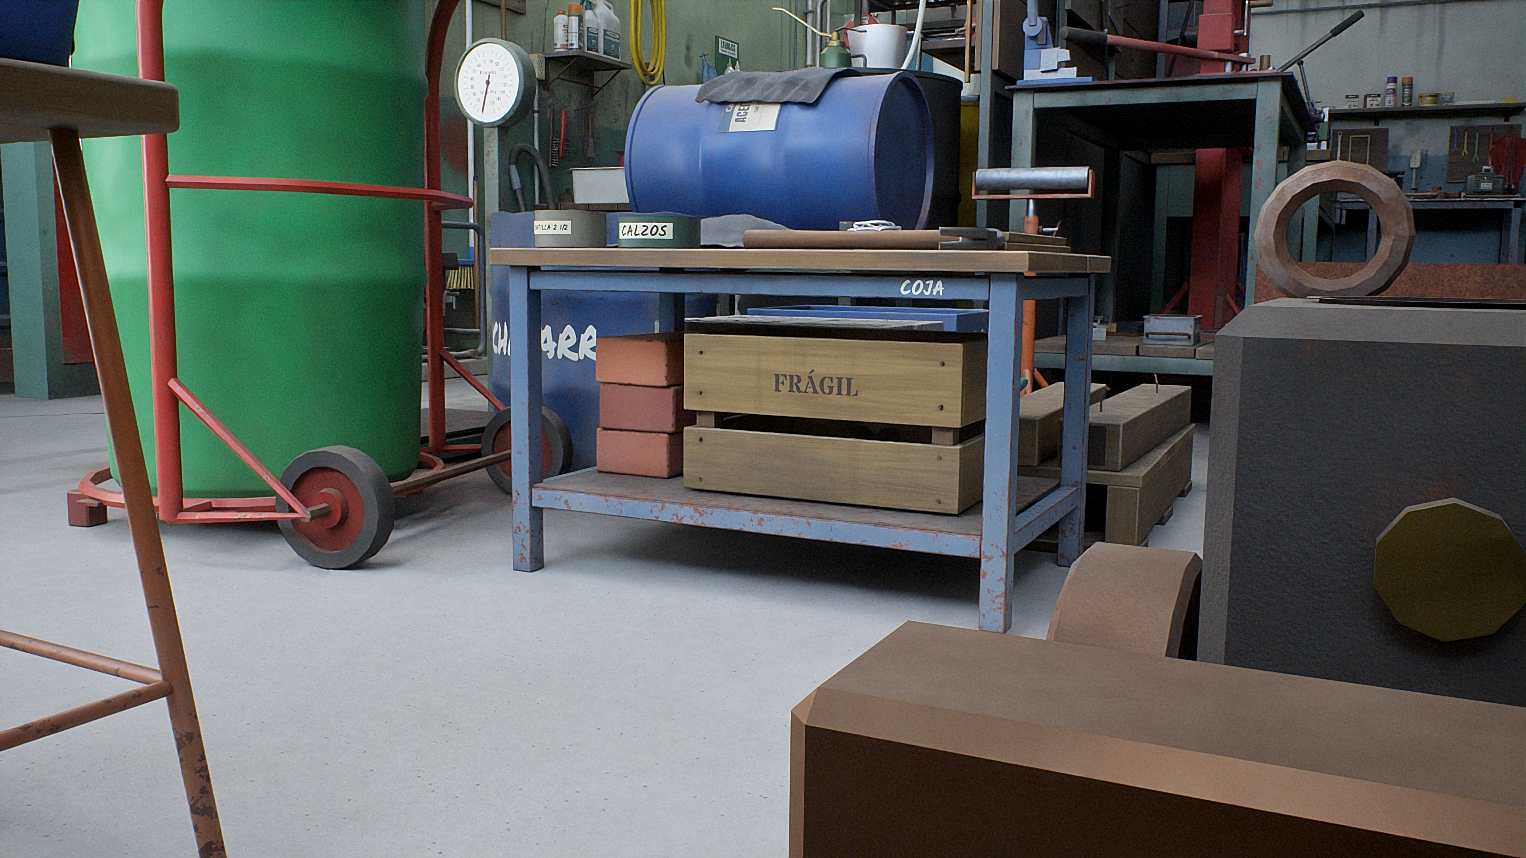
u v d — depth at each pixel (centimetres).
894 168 267.1
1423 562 38.4
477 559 168.3
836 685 16.8
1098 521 199.0
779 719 110.3
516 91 272.5
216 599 146.8
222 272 169.2
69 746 101.9
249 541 177.3
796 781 16.9
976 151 357.7
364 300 180.6
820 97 261.5
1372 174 53.4
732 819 90.2
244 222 169.4
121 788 94.0
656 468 165.9
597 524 192.0
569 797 93.6
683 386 166.2
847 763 16.2
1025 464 175.9
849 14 846.7
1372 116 815.9
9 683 116.7
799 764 16.7
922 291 134.2
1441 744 14.9
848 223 256.0
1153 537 187.6
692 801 93.2
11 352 362.3
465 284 496.3
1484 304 42.1
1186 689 16.8
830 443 147.8
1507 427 37.9
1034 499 155.1
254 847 84.8
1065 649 18.5
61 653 78.1
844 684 16.9
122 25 166.2
